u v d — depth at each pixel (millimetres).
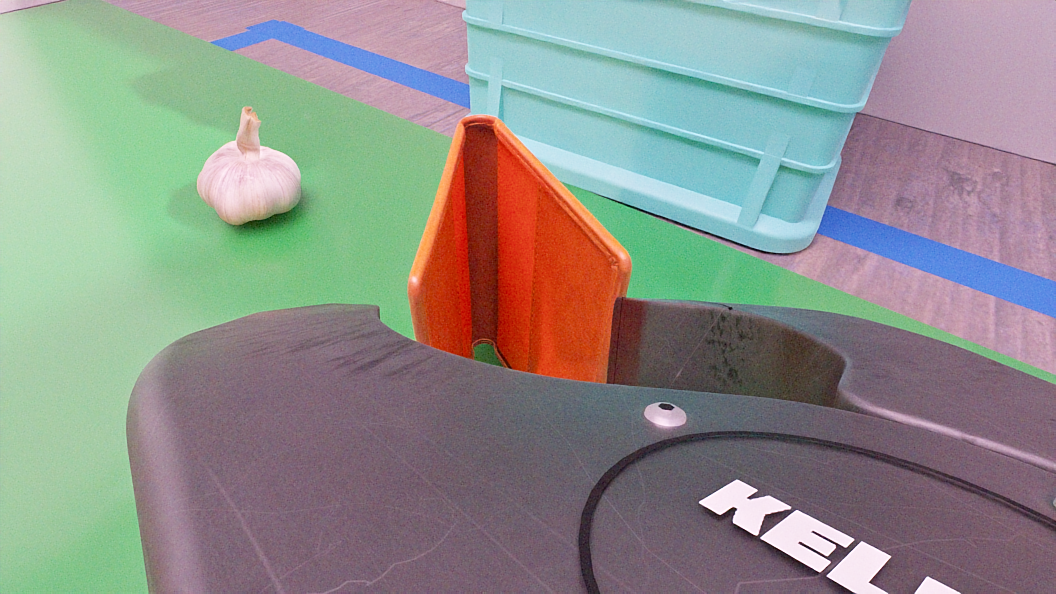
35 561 190
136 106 440
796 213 316
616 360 120
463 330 215
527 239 188
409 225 336
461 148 172
